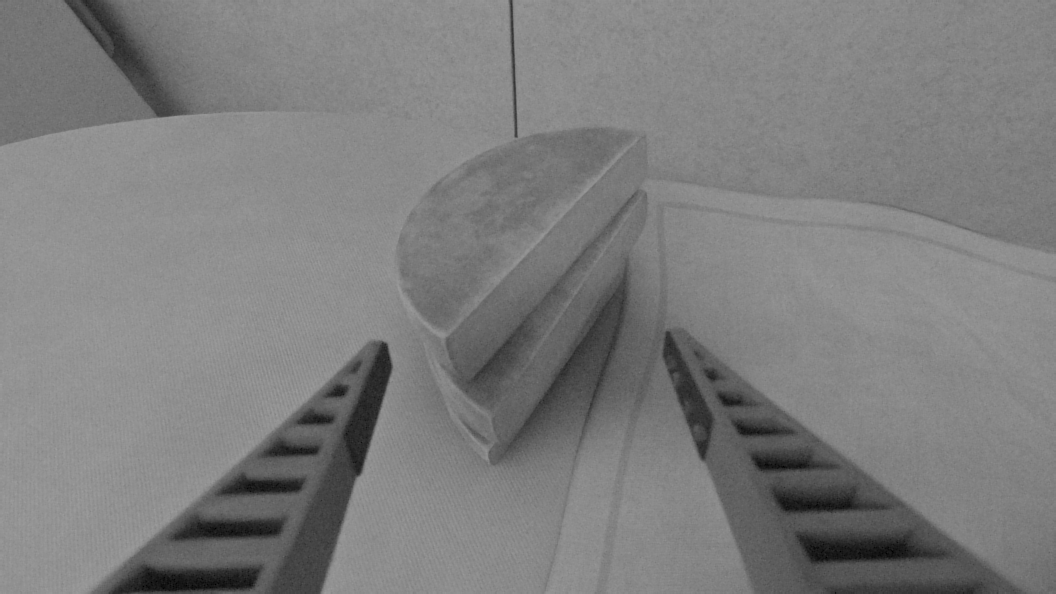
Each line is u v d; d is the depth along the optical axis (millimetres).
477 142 379
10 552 232
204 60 615
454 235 192
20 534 236
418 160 369
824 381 275
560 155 219
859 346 287
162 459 254
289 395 272
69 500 244
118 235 332
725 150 504
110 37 604
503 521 239
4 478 250
